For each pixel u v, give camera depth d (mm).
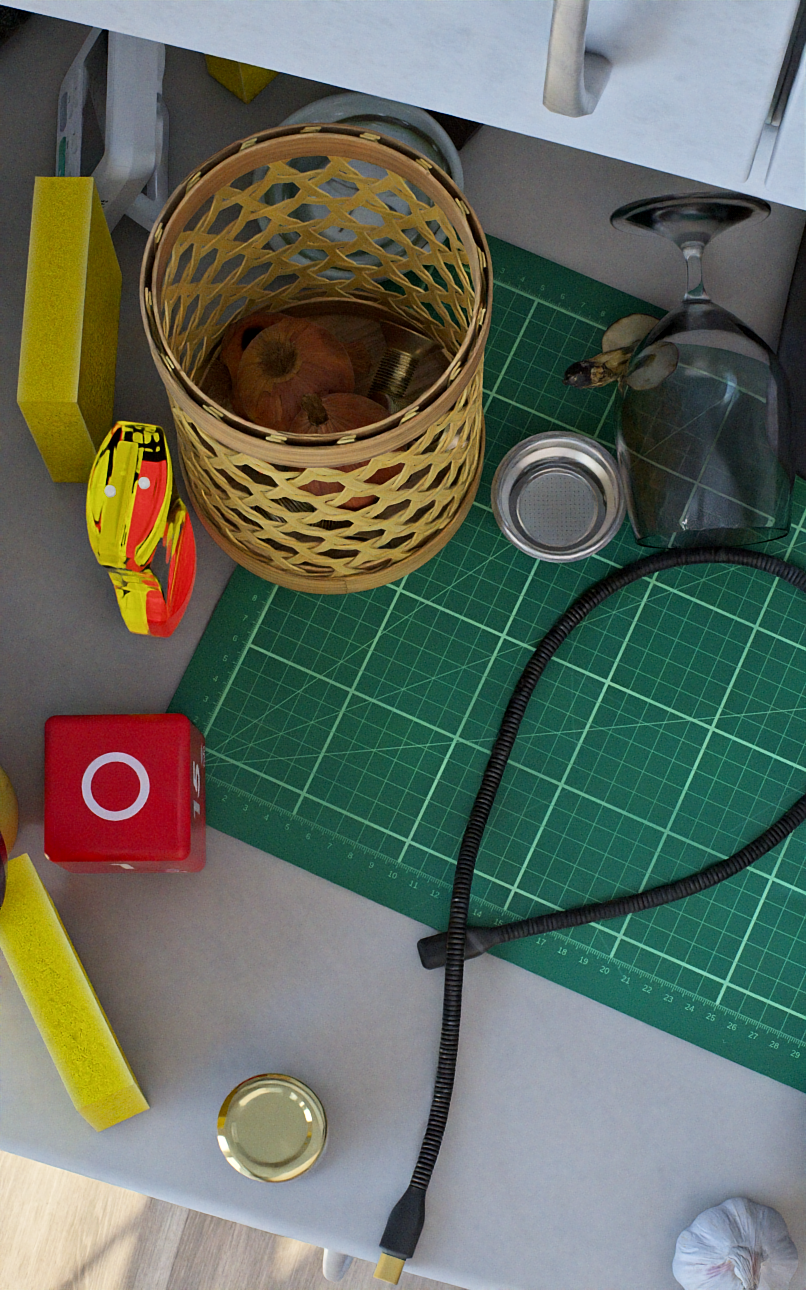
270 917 1124
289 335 1081
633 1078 1108
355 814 1133
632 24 589
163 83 1219
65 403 1061
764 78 596
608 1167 1098
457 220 987
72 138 1173
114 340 1176
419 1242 1091
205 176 985
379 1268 1077
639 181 1207
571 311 1189
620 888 1125
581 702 1145
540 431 1175
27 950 1004
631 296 1191
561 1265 1088
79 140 1158
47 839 1070
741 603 1156
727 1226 1055
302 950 1121
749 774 1137
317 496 1025
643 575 1153
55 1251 1972
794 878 1126
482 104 653
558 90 556
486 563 1160
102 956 1120
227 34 654
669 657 1150
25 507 1169
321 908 1125
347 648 1150
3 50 1224
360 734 1141
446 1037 1099
